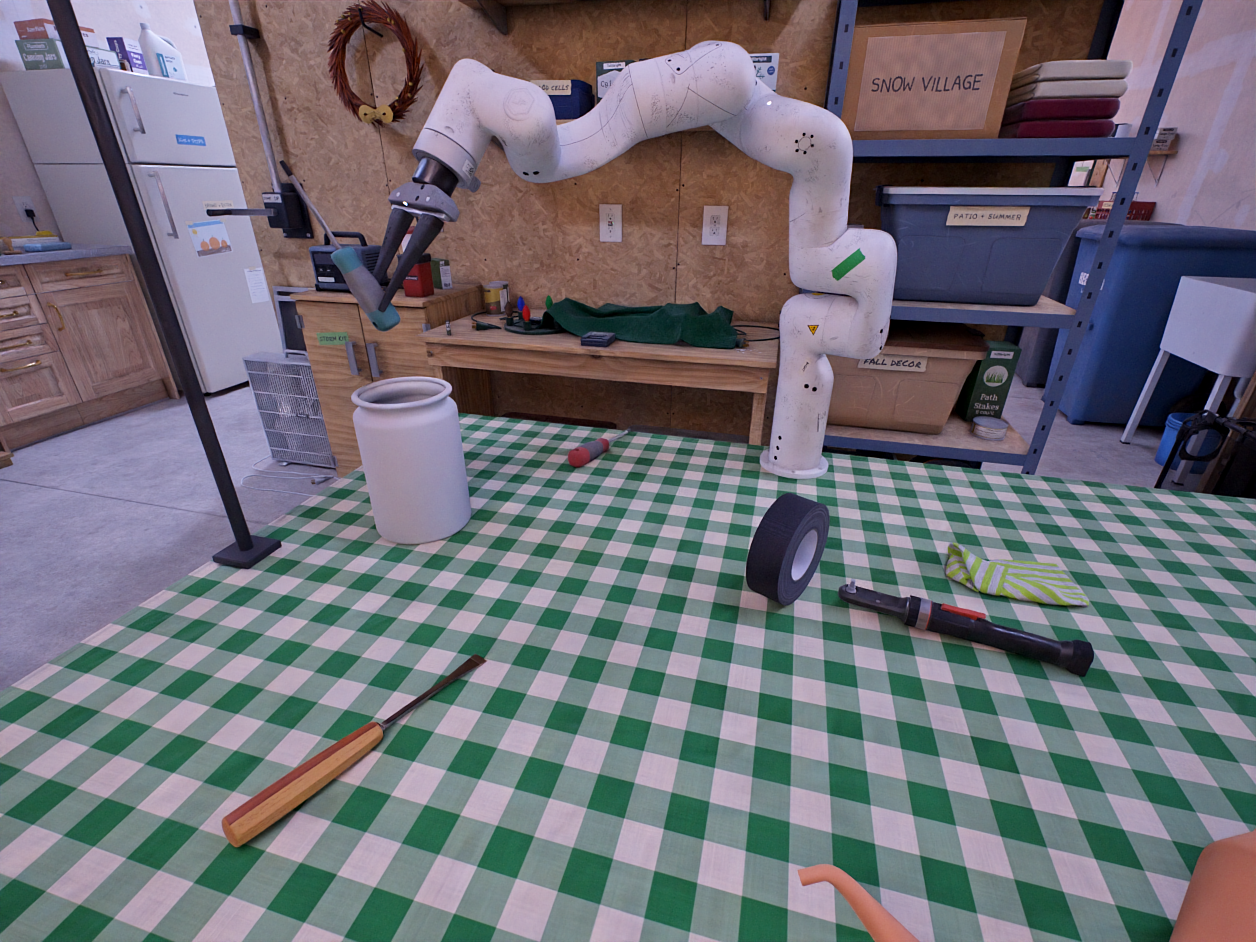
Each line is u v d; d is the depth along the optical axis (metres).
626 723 0.566
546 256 2.334
